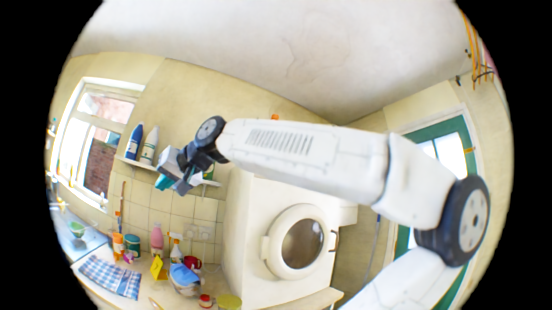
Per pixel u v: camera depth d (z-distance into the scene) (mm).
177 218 720
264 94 1273
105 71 434
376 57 745
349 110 1437
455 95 488
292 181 193
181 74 890
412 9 241
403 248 755
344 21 561
